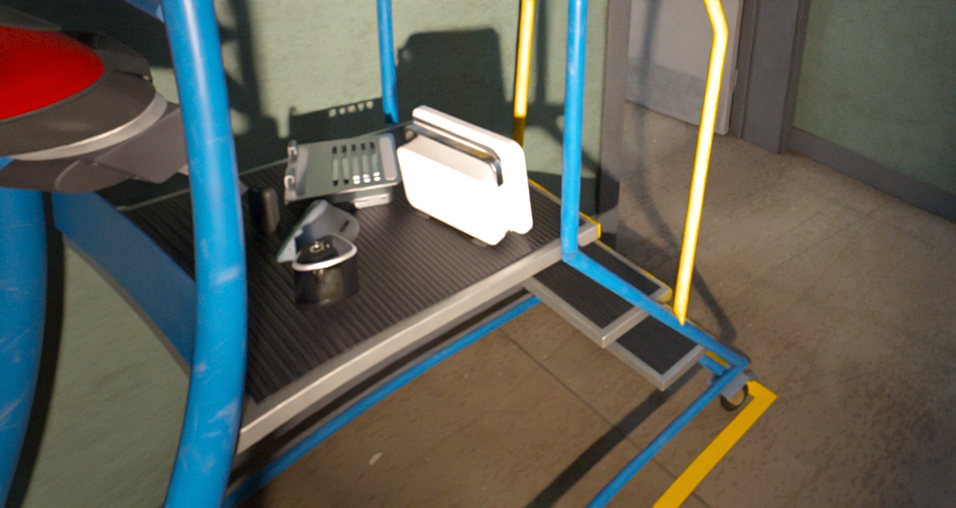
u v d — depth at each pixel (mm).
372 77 1264
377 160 1018
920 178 2495
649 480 1357
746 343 1767
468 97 1460
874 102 2552
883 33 2478
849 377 1693
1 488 1004
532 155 1661
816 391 1638
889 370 1730
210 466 623
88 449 1136
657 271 2000
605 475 1356
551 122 1685
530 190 1064
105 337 1083
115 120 654
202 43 507
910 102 2463
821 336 1824
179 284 708
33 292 928
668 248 2110
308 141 1190
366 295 799
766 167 2664
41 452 1105
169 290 727
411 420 1425
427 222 951
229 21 1042
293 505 1301
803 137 2774
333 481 1324
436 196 930
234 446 637
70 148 657
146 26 976
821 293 1994
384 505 1285
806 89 2729
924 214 2475
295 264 753
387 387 1350
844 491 1385
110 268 824
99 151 667
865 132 2600
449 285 836
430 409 1451
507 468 1347
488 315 1666
